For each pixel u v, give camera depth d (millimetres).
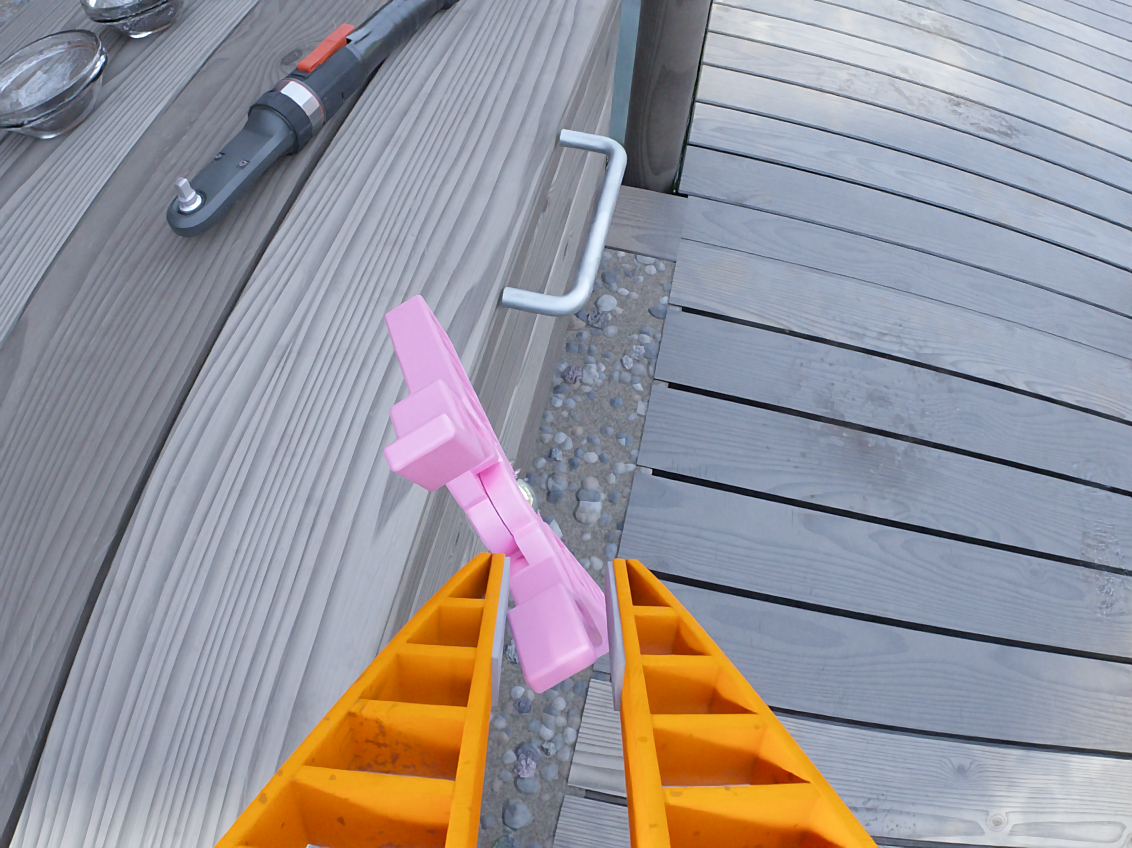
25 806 218
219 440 293
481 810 690
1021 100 1291
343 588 266
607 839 677
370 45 383
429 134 382
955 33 1395
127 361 310
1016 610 795
